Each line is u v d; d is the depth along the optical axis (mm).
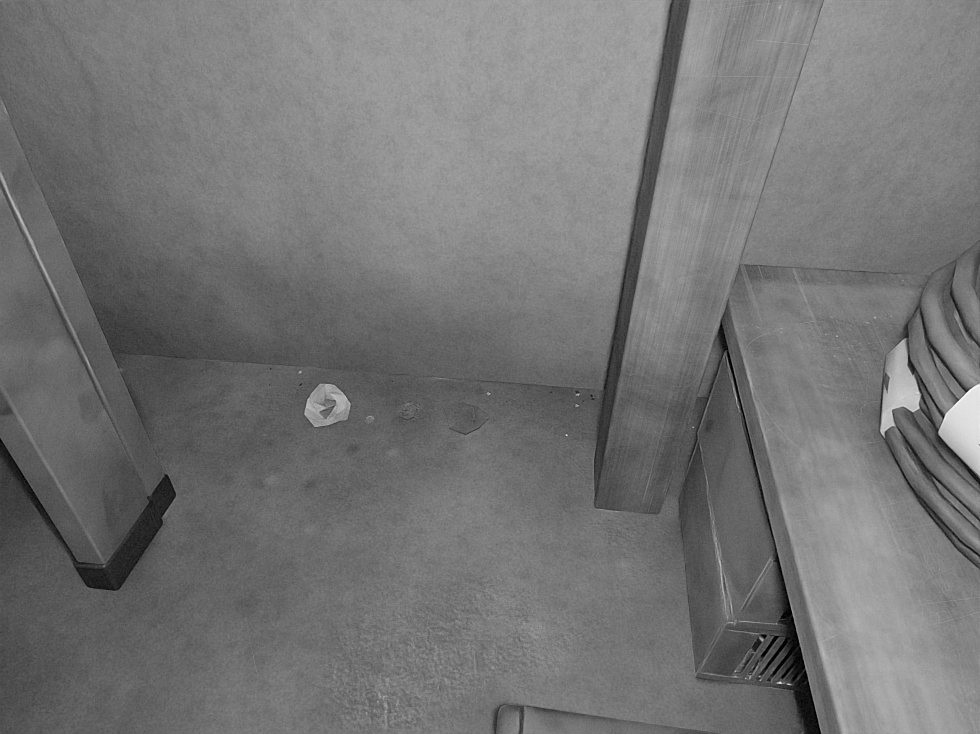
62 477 406
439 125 464
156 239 565
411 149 479
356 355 637
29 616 464
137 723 412
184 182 521
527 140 464
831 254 501
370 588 479
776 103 292
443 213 514
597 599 472
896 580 248
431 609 467
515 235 521
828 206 473
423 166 488
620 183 479
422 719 413
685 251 350
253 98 465
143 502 493
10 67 470
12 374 362
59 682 431
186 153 503
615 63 421
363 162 491
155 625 459
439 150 477
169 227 554
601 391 630
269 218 536
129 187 530
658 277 364
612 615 463
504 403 619
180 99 472
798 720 412
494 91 443
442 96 449
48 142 509
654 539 509
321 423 590
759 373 333
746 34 274
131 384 640
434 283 564
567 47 418
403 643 449
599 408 613
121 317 637
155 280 598
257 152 495
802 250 501
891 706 215
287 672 435
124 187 531
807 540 261
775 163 455
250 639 451
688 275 361
